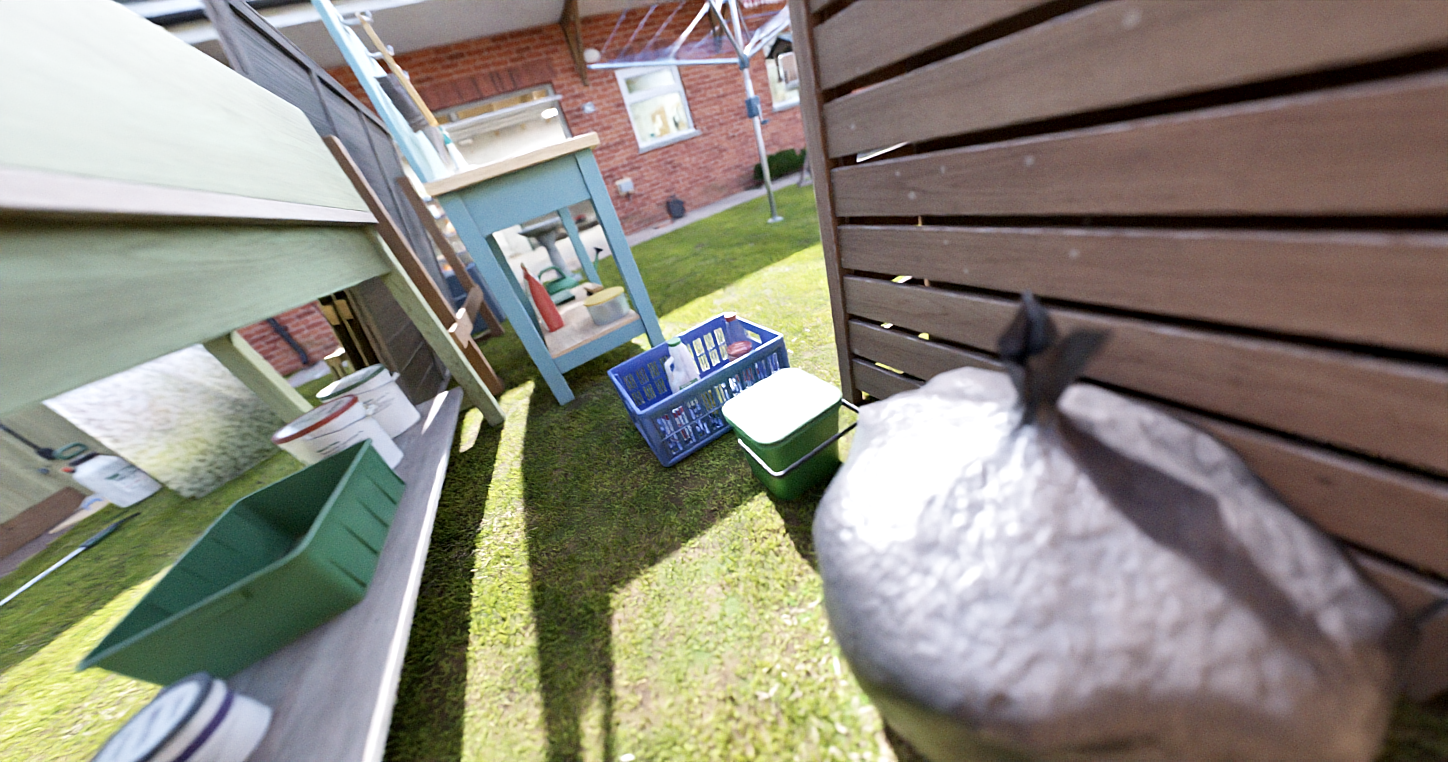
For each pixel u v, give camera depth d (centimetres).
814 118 66.7
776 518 78.4
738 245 301.1
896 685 30.3
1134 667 23.9
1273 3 26.5
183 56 62.5
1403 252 26.6
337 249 90.6
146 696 83.5
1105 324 45.2
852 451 49.6
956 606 29.5
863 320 93.9
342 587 60.8
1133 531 27.5
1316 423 34.1
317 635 59.4
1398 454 30.8
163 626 49.6
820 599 62.1
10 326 28.2
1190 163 33.6
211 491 184.8
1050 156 42.2
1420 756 33.0
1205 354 38.6
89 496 238.2
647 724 54.2
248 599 53.6
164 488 213.9
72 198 34.3
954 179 52.5
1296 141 28.4
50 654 108.1
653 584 73.5
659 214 597.6
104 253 37.8
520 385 181.3
